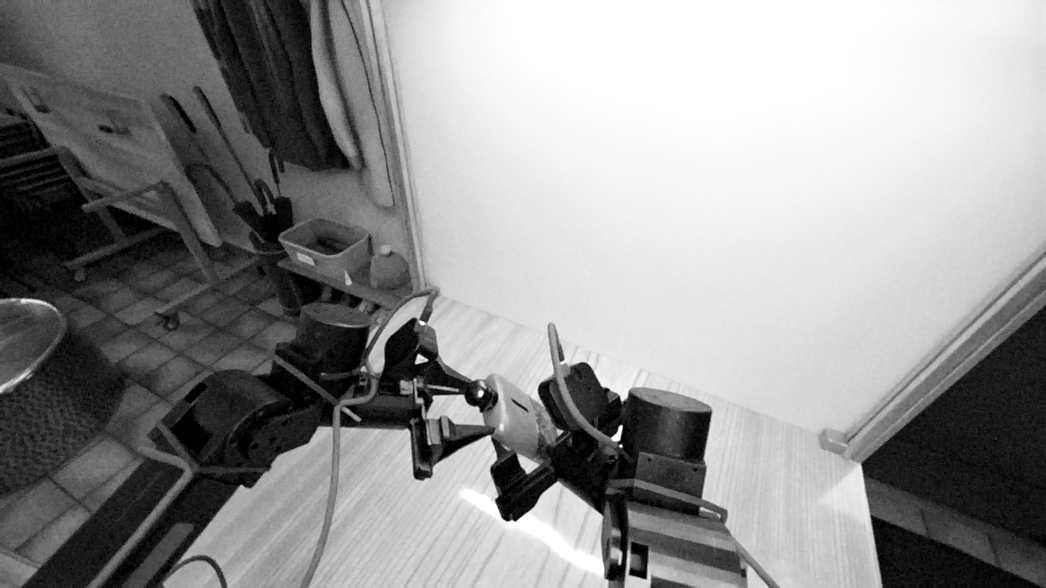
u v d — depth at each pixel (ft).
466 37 2.577
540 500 2.653
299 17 4.394
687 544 0.732
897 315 2.383
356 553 2.380
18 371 4.690
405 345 1.216
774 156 2.201
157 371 6.320
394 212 5.848
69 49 7.081
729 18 1.960
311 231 6.418
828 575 2.385
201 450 0.920
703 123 2.261
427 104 2.987
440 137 3.102
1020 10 1.572
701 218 2.567
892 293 2.328
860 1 1.740
